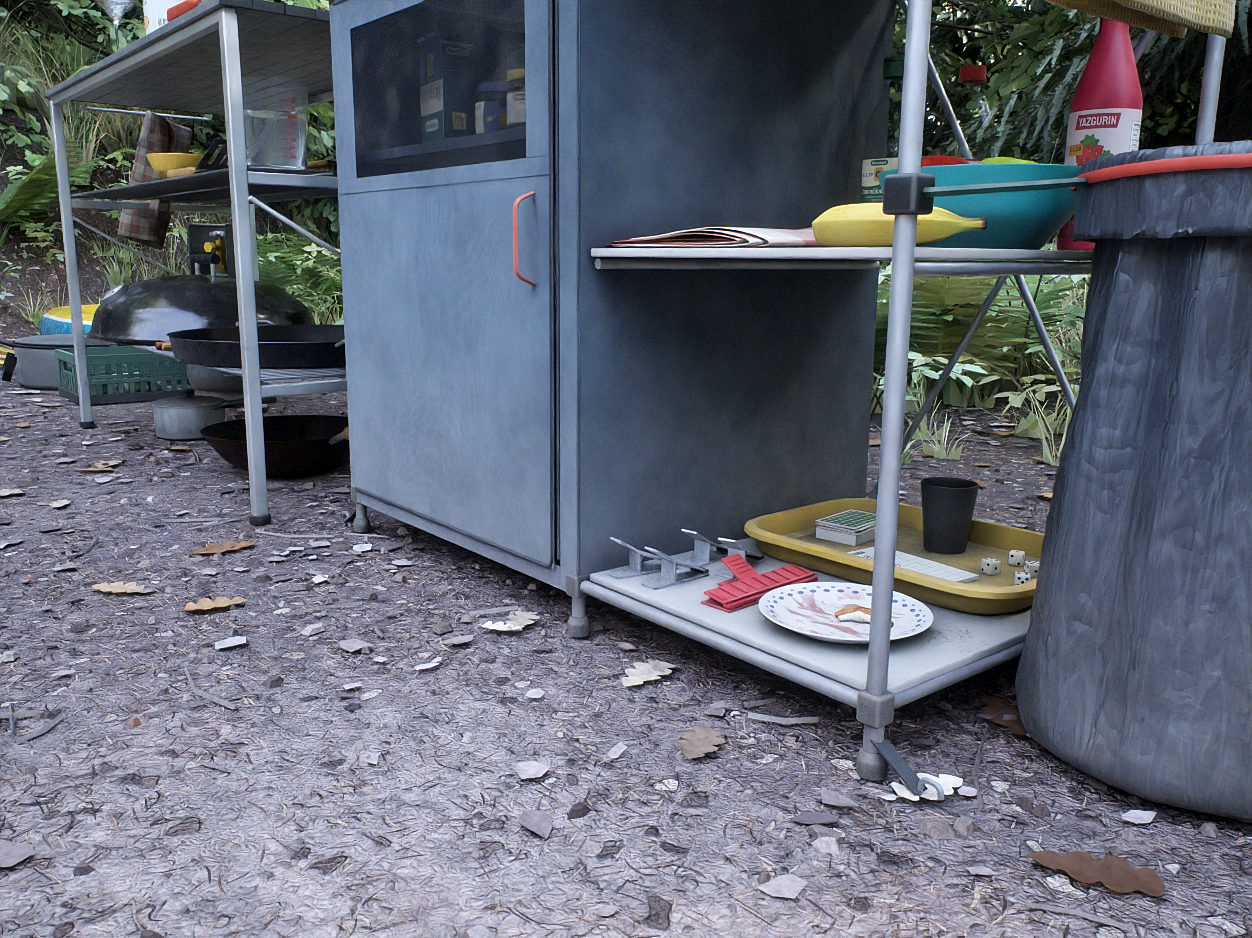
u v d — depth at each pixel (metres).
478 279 1.249
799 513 1.341
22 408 2.862
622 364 1.168
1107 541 0.832
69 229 2.494
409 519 1.482
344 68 1.464
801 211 1.310
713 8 1.166
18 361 3.304
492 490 1.285
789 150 1.278
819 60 1.287
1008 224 0.949
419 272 1.356
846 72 1.322
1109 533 0.831
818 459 1.412
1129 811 0.819
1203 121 1.071
